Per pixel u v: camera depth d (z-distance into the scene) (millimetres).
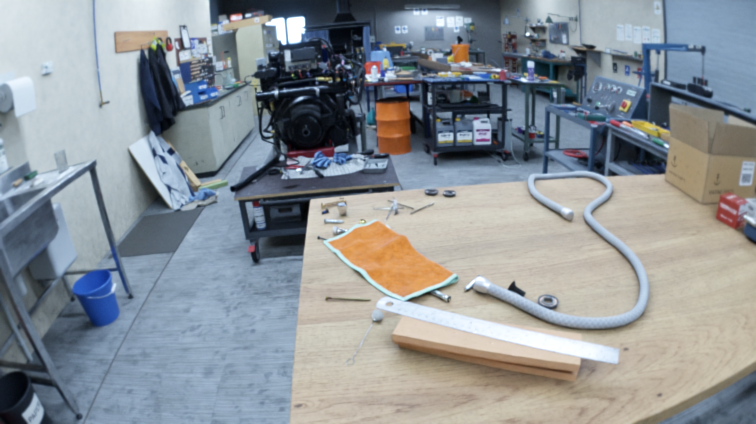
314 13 10811
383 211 981
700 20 3792
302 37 9404
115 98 3101
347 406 472
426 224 905
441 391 484
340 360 547
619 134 1983
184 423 1476
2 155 1496
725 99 3778
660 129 1907
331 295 687
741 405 1162
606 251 746
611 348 460
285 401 1613
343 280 727
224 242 2975
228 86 5443
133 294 2375
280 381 1720
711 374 415
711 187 898
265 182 2688
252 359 1850
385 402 475
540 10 8729
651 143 1704
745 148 842
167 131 4211
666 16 4502
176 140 4269
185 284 2470
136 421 1454
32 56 1803
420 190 1089
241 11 10517
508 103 7733
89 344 1903
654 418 395
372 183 2520
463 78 3921
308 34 9336
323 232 901
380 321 619
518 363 494
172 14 4299
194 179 4171
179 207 3625
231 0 10324
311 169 2847
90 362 1769
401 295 658
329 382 510
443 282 685
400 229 891
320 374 524
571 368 454
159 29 3959
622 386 443
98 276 2169
